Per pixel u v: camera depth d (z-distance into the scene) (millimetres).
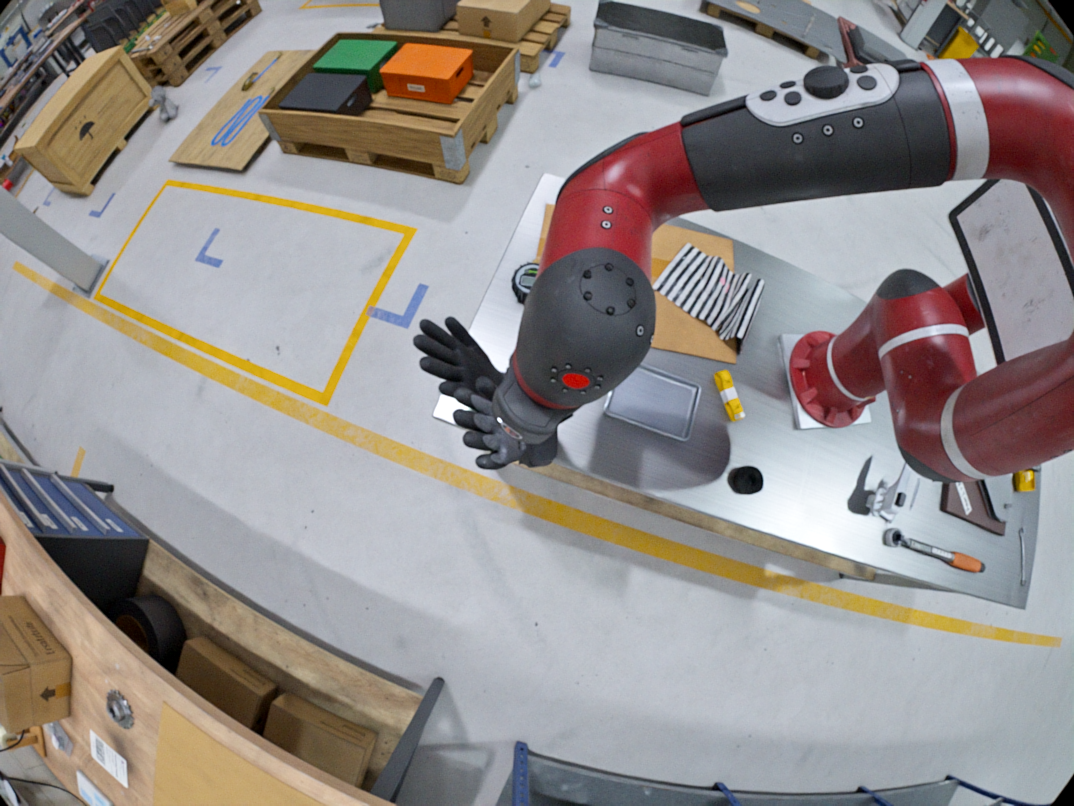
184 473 1582
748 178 253
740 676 1422
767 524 710
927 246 1992
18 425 1599
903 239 1988
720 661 1441
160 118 2216
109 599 1100
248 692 1079
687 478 730
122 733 563
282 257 1851
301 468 1606
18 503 814
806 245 1926
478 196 1939
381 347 1738
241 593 1468
